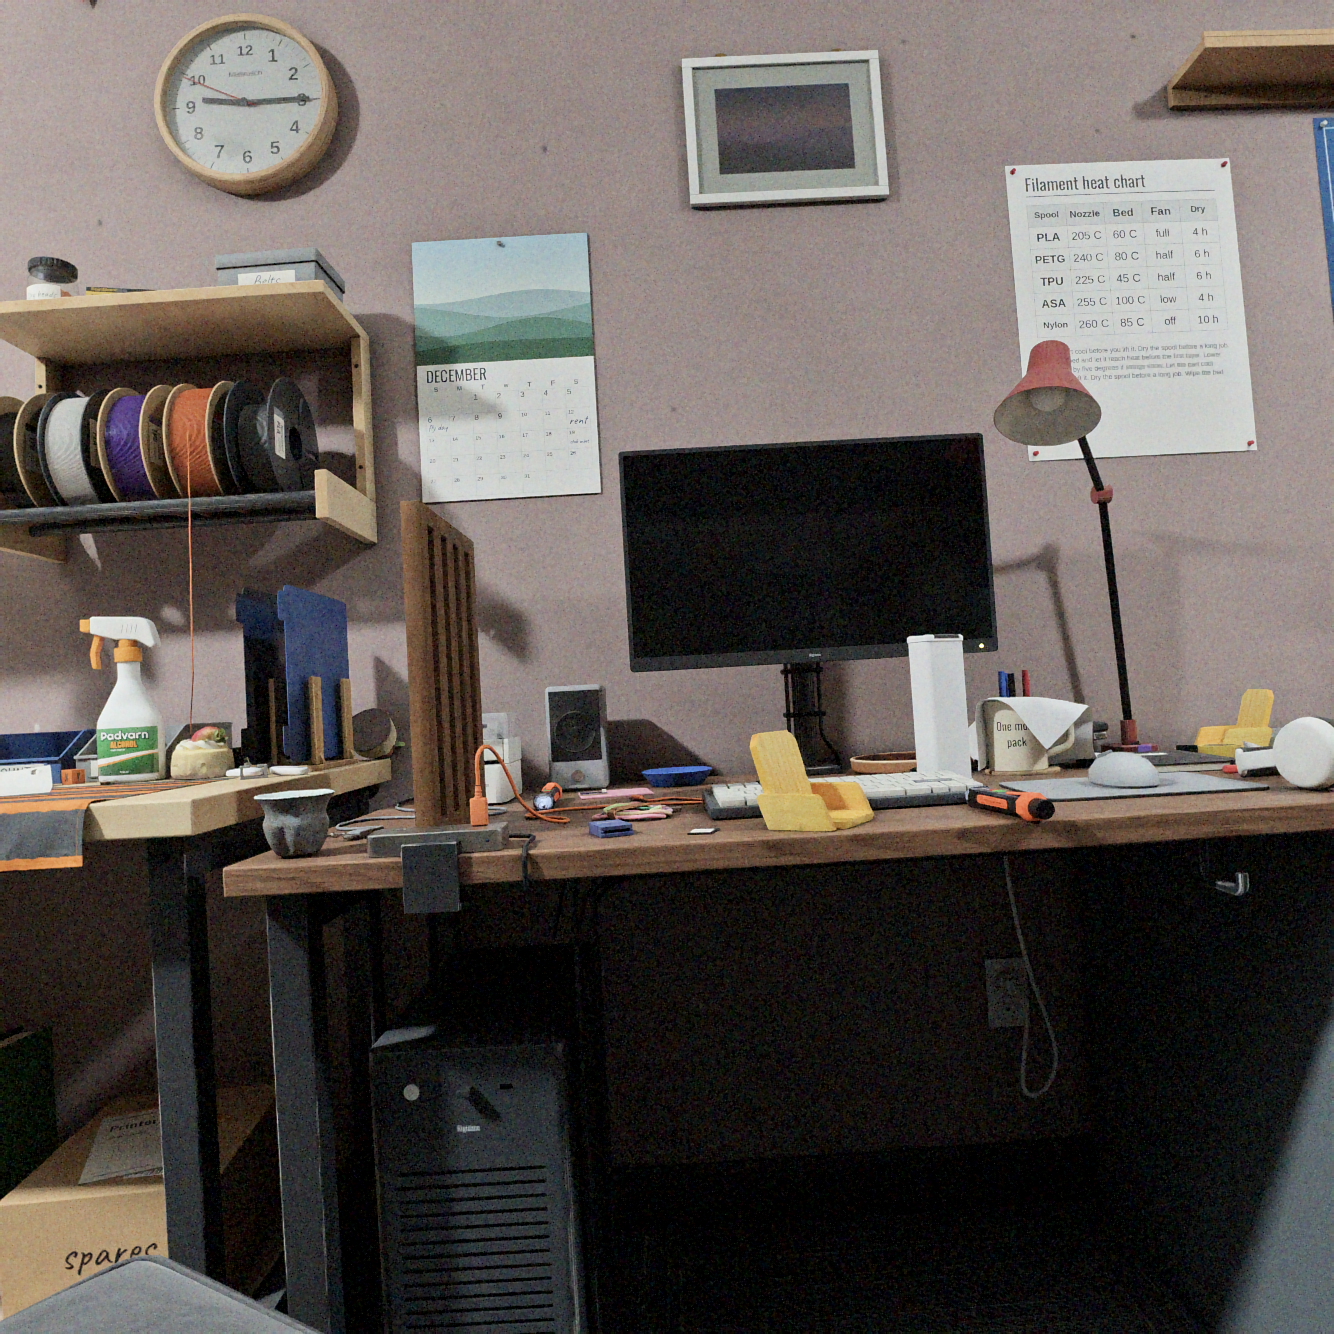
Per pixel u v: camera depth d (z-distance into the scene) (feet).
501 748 4.275
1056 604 5.145
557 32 5.240
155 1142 3.810
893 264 5.207
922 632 4.452
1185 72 5.071
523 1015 3.353
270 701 4.189
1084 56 5.261
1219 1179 3.761
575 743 4.607
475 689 3.691
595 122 5.223
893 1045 5.051
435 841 2.767
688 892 5.072
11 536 4.668
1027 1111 5.044
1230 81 5.164
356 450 4.996
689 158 5.166
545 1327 3.015
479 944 5.053
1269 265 5.226
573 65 5.234
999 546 5.154
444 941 4.744
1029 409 4.224
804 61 5.193
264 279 4.605
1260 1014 3.444
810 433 5.168
